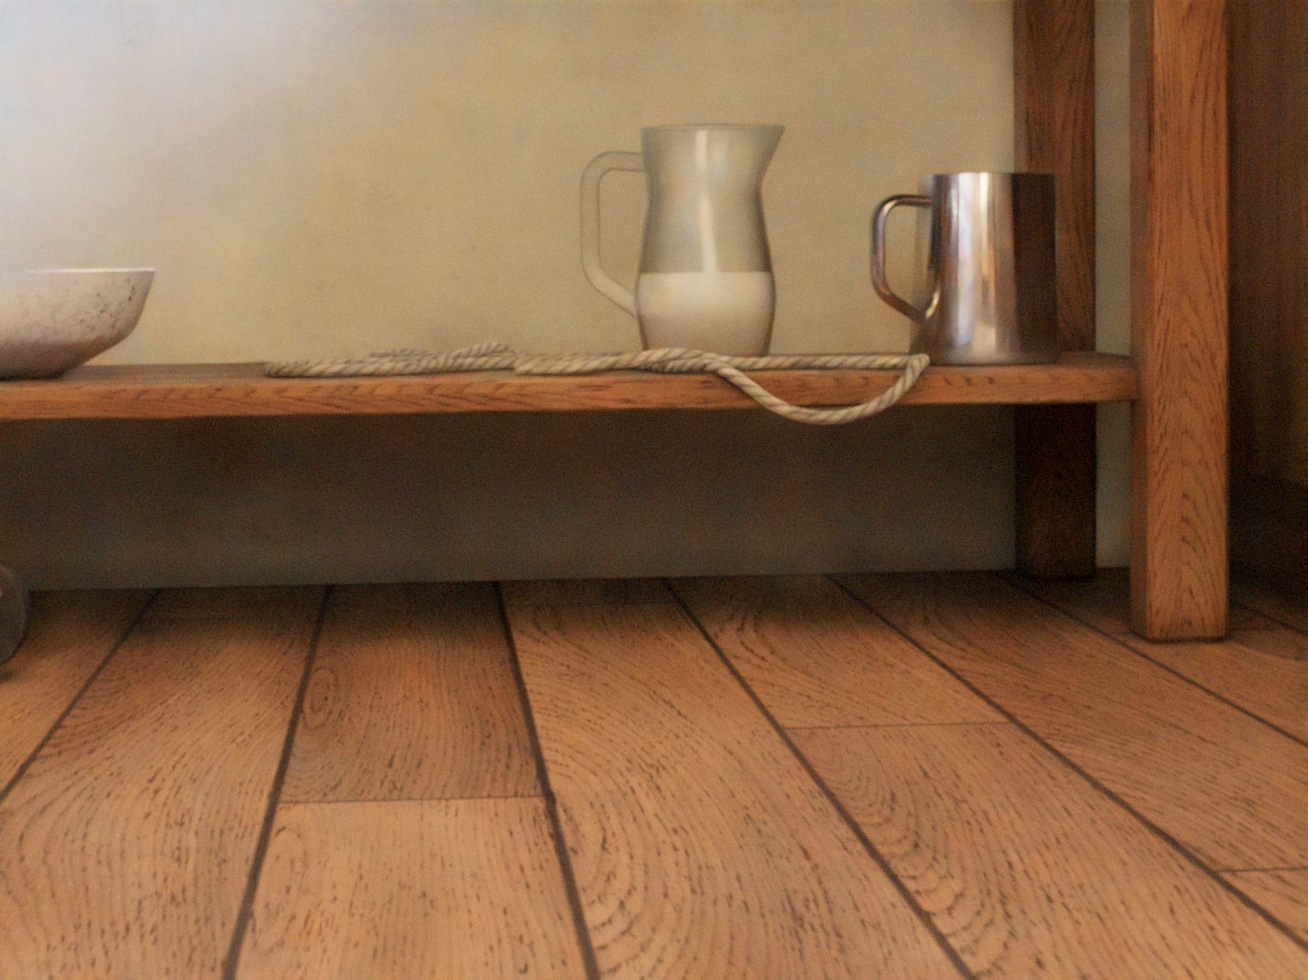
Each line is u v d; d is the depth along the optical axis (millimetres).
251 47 2356
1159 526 1964
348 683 1834
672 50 2383
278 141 2363
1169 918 1161
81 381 2017
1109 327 2430
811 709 1706
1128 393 1988
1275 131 2055
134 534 2379
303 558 2392
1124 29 2411
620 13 2377
